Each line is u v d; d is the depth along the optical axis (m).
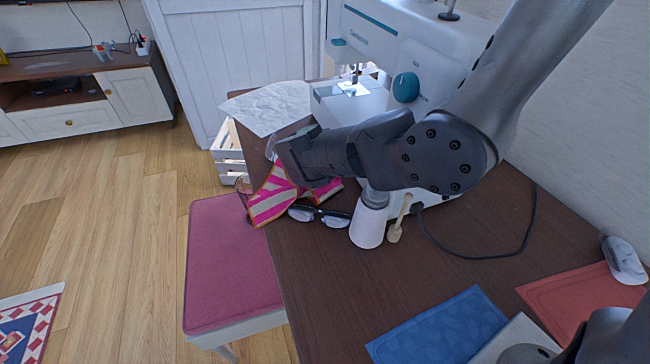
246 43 1.443
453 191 0.198
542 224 0.458
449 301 0.359
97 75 1.513
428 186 0.213
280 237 0.425
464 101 0.178
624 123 0.406
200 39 1.344
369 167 0.263
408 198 0.351
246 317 0.624
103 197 1.448
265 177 0.522
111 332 0.983
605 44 0.404
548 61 0.141
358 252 0.409
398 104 0.364
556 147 0.500
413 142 0.202
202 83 1.488
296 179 0.427
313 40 1.622
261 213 0.455
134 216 1.363
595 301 0.365
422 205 0.430
